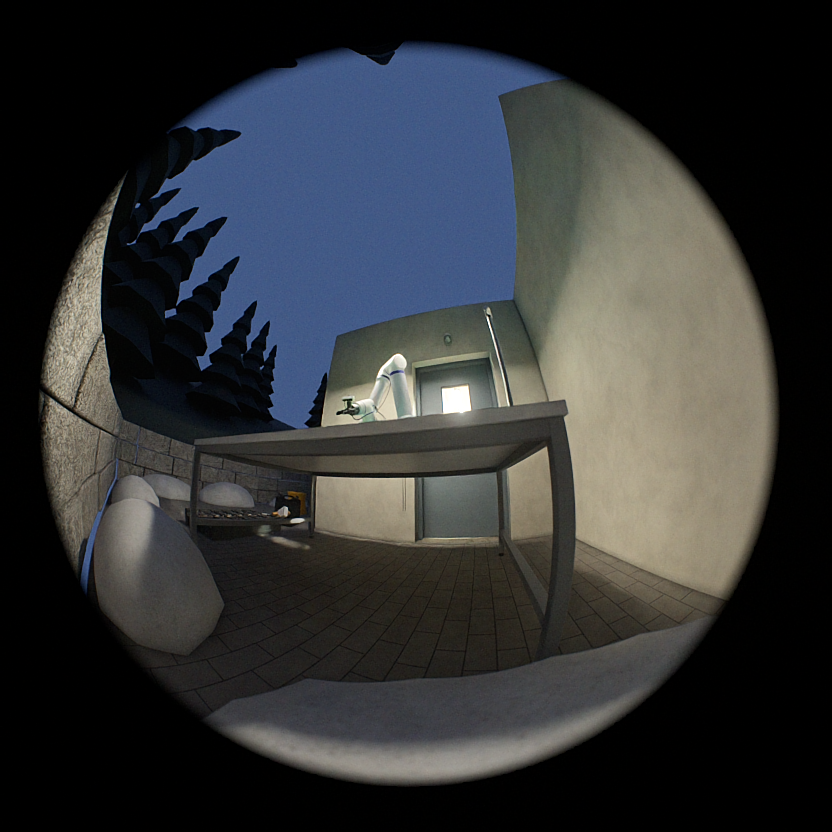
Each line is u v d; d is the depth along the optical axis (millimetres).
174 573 218
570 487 335
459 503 2068
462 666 290
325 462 1112
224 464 2946
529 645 309
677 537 231
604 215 380
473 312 2562
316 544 1584
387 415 2439
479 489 2053
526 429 406
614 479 801
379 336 2906
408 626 535
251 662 170
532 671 97
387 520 2035
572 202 531
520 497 1722
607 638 164
